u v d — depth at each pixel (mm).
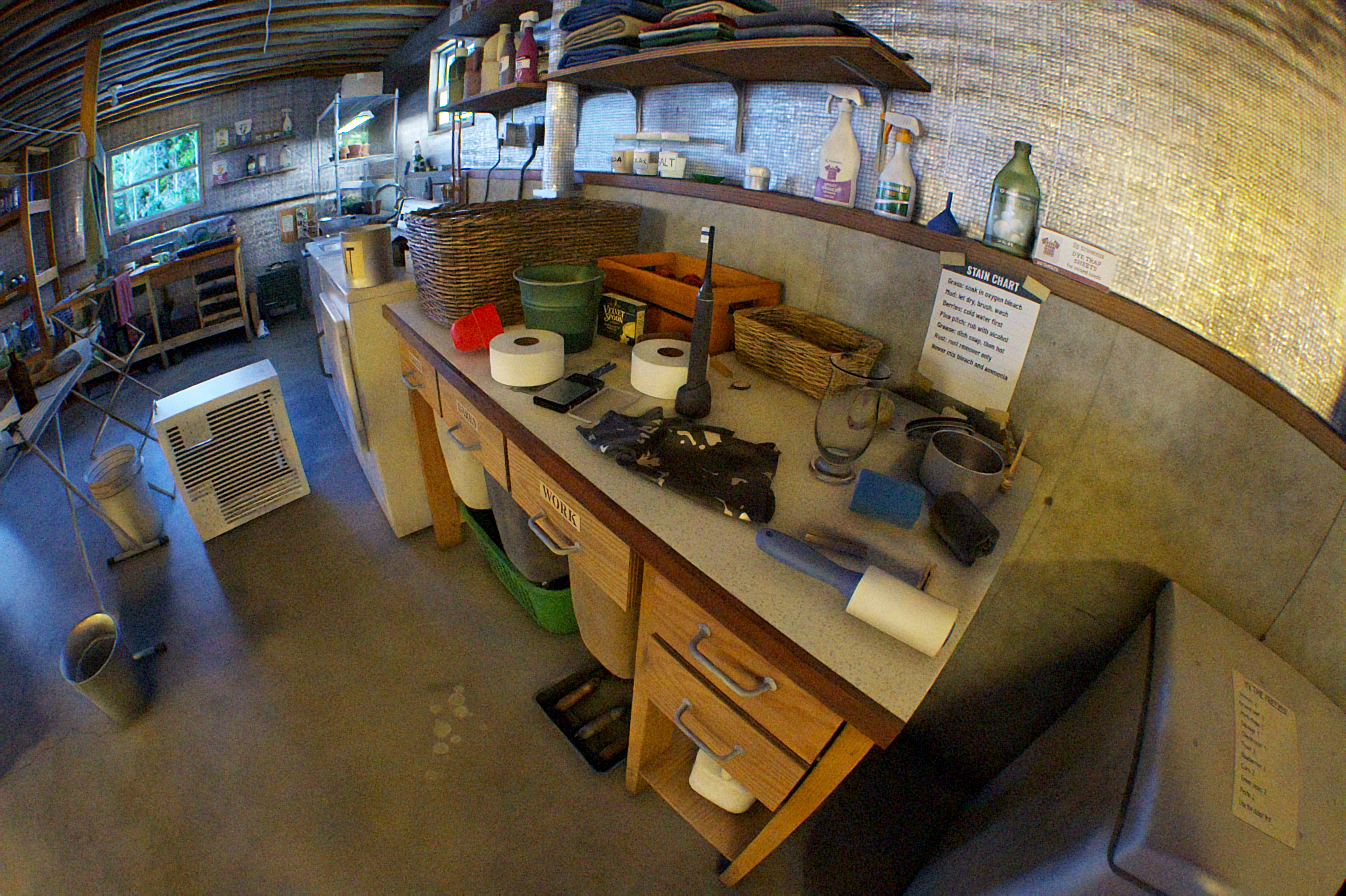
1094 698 585
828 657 420
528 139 1747
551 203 1423
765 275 1138
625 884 828
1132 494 625
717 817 843
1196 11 249
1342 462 234
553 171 1470
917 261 853
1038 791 551
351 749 1007
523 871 829
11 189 1125
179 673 1011
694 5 882
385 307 1234
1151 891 177
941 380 888
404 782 967
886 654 421
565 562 1198
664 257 1280
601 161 1601
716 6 827
